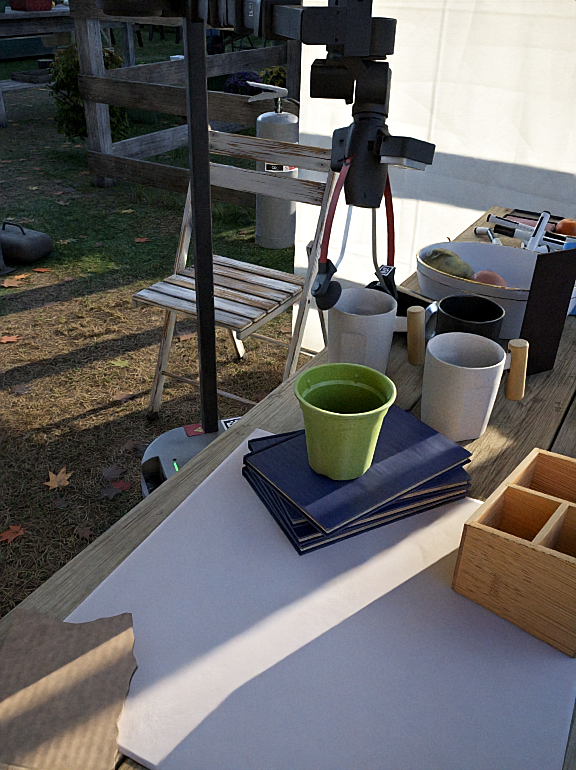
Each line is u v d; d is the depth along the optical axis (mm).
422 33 1807
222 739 482
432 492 677
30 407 2186
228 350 2550
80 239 3495
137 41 11721
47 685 509
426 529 667
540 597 542
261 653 543
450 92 1849
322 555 634
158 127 5826
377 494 643
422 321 855
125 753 472
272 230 3422
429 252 1070
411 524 672
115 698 502
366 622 571
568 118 1726
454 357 820
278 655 541
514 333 1000
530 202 1866
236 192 3777
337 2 796
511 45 1724
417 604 588
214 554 632
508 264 1106
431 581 611
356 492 644
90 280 3048
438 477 681
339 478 655
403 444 711
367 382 674
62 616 568
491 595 575
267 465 675
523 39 1703
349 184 849
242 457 756
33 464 1952
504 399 874
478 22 1743
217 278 1963
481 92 1810
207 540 646
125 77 4306
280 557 630
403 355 964
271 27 842
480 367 814
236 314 1776
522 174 1845
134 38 12160
